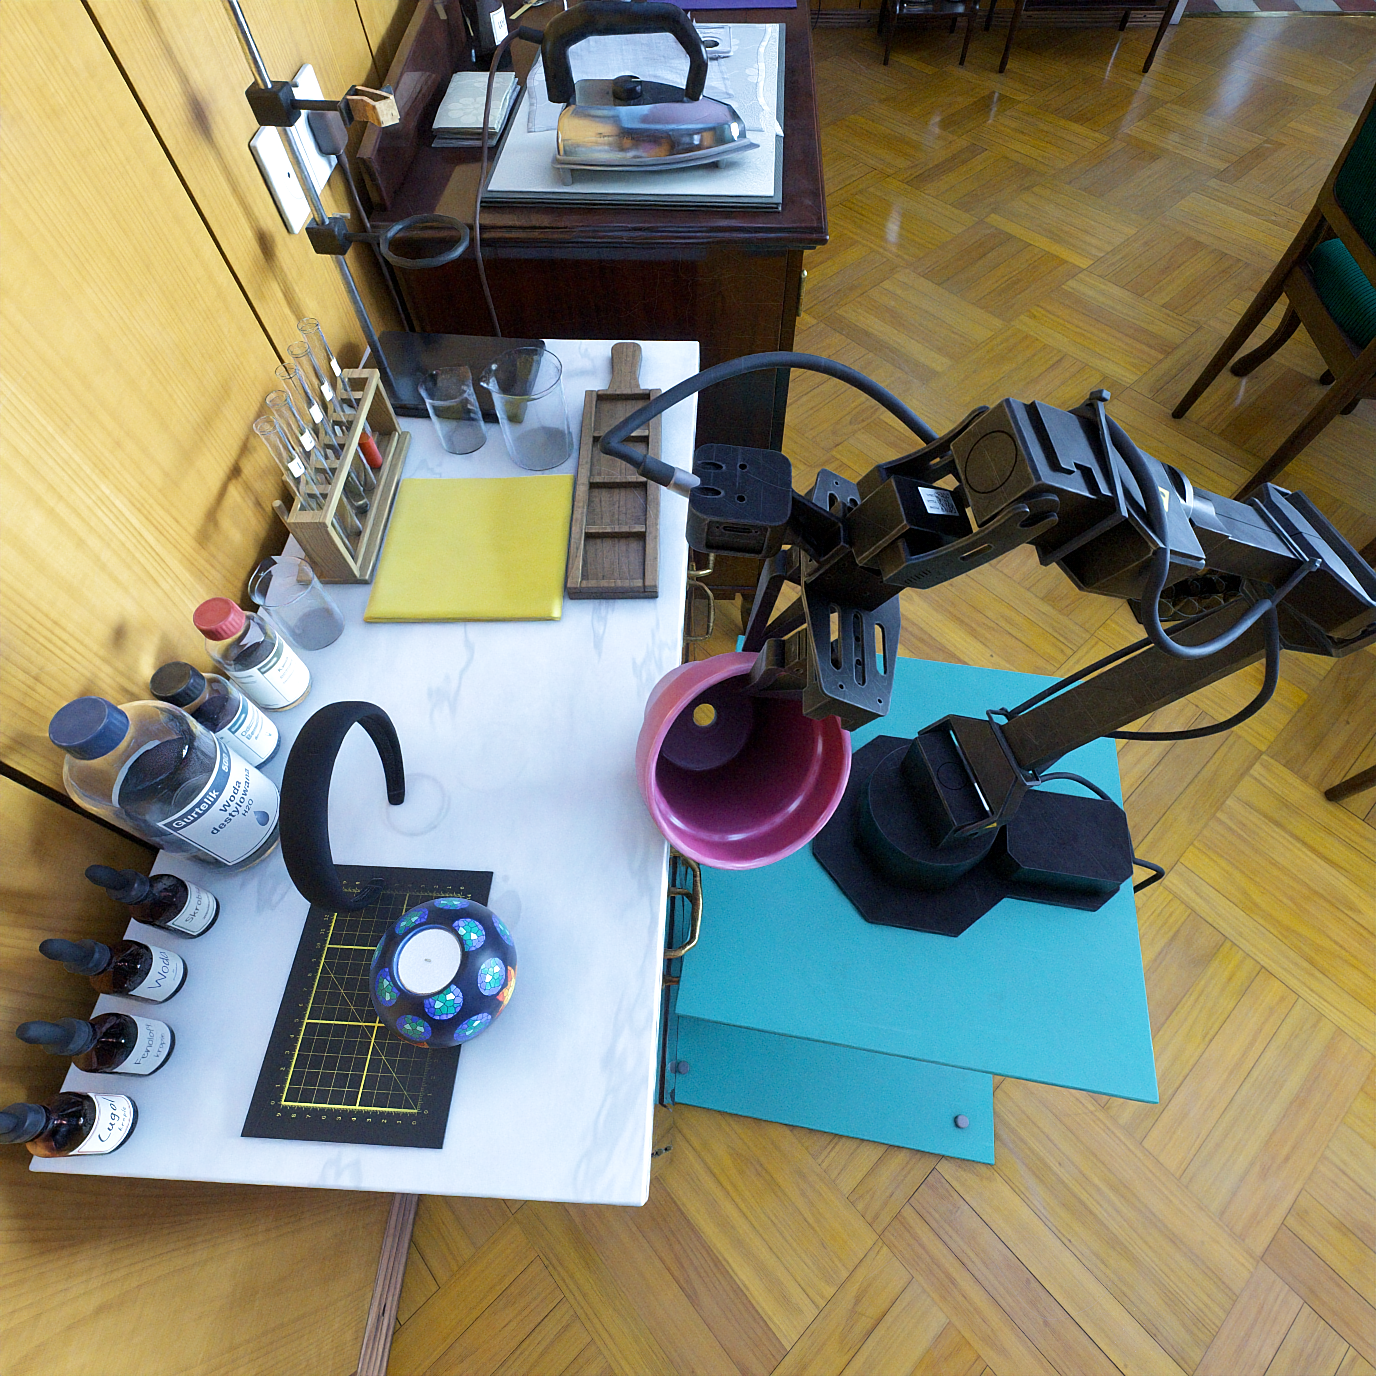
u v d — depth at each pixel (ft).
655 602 2.312
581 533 2.372
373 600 2.295
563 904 1.852
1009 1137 3.886
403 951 1.550
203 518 2.179
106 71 1.797
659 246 2.979
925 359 7.016
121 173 1.850
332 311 2.849
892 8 9.572
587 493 2.462
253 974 1.782
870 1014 2.294
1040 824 2.403
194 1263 2.240
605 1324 3.537
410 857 1.919
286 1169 1.583
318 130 2.603
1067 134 9.074
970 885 2.457
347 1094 1.644
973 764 2.132
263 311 2.429
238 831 1.785
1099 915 2.430
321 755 1.539
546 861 1.907
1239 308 7.317
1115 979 2.332
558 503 2.495
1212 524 1.237
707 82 3.381
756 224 2.883
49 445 1.676
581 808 1.978
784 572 1.459
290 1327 2.776
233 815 1.749
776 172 3.007
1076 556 1.181
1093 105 9.427
